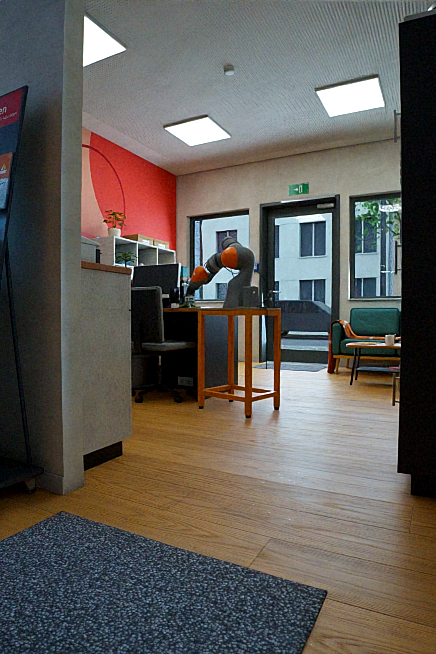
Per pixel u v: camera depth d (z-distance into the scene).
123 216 5.216
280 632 0.850
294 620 0.886
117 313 1.942
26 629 0.846
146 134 5.238
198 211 6.641
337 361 4.909
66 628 0.854
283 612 0.912
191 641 0.825
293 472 1.792
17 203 1.624
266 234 6.287
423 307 1.504
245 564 1.110
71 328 1.568
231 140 5.427
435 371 1.491
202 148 5.693
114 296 1.922
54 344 1.543
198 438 2.305
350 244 5.673
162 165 6.341
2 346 1.688
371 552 1.160
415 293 1.516
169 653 0.792
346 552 1.163
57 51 1.508
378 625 0.870
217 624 0.875
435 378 1.491
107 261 4.937
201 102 4.439
